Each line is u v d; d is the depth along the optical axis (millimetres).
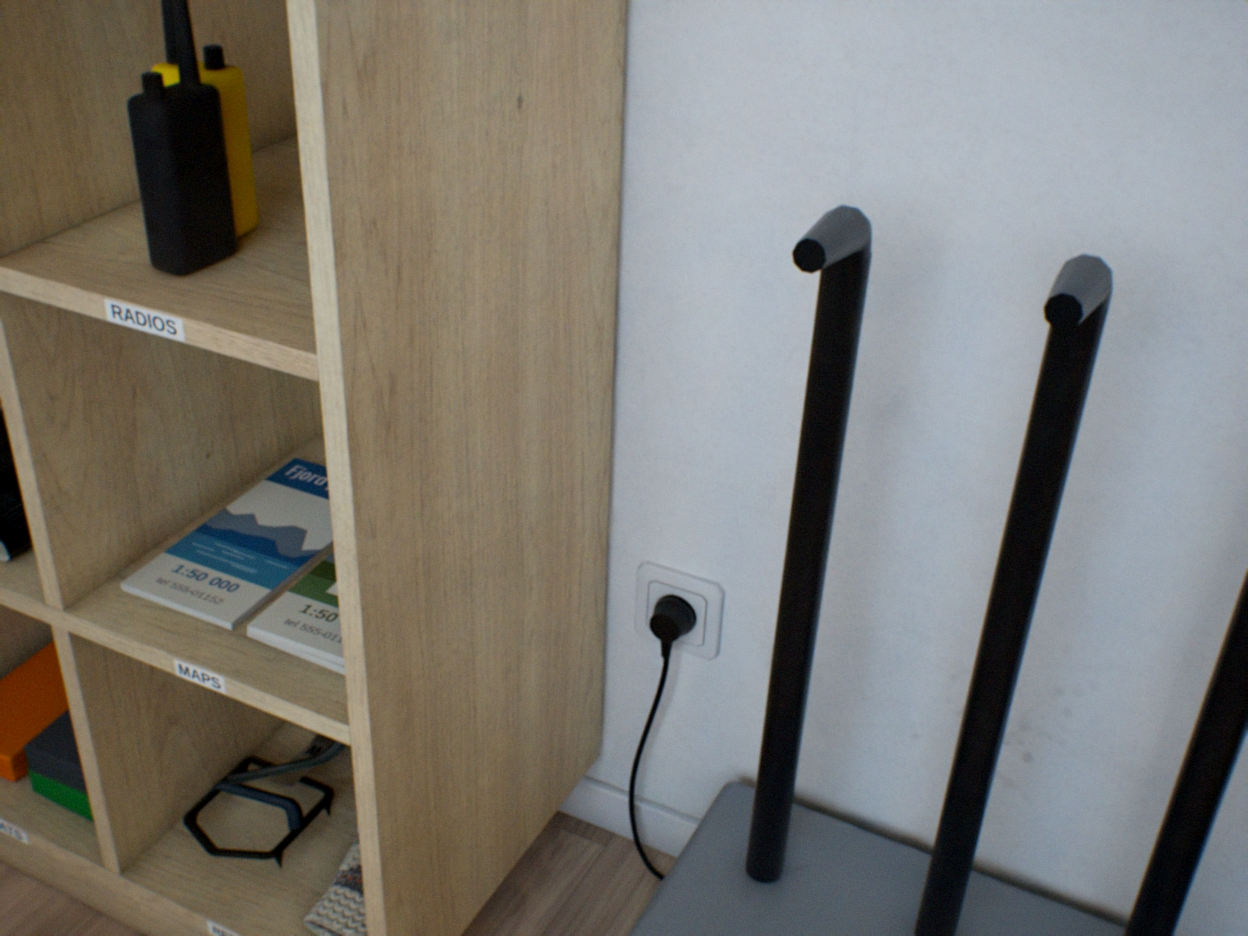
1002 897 1194
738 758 1337
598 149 1047
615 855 1427
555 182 1000
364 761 989
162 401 1121
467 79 863
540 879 1397
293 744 1382
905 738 1232
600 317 1130
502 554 1084
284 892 1222
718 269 1105
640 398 1198
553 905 1369
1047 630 1116
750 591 1238
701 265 1111
